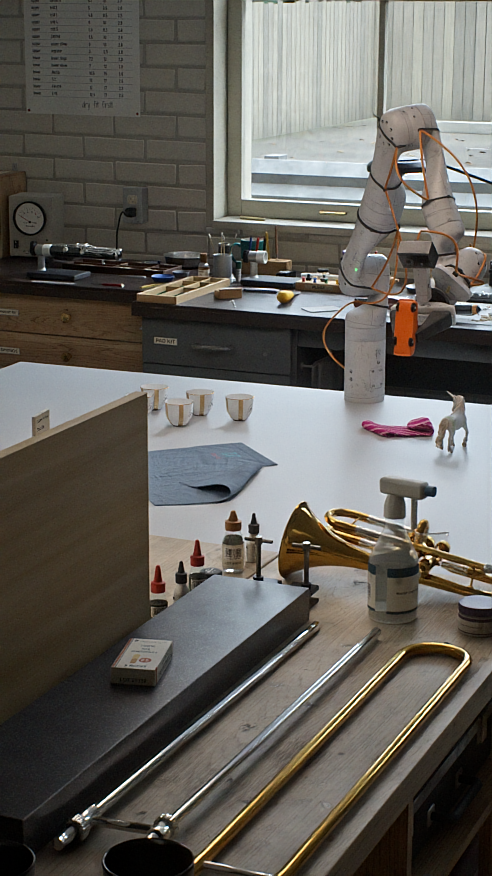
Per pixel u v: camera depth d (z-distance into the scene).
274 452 3.568
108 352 5.336
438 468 3.453
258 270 5.504
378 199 3.742
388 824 1.993
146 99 5.681
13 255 5.820
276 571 2.757
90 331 5.344
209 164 5.643
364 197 3.777
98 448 2.232
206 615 2.415
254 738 2.089
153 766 2.030
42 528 2.120
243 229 5.625
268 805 1.965
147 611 2.413
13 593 2.072
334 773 2.046
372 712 2.219
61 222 5.848
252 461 3.490
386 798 1.983
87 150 5.807
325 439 3.673
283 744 2.124
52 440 2.121
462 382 5.439
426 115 3.621
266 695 2.272
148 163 5.731
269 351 4.923
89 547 2.237
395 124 3.597
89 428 2.204
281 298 4.972
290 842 1.880
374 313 3.947
